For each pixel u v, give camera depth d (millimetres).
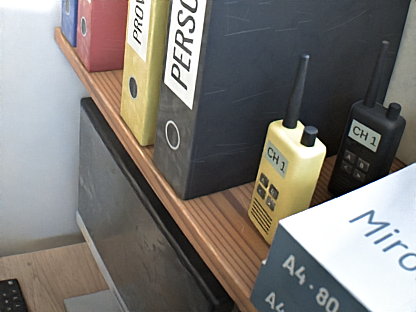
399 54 586
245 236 449
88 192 986
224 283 411
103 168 882
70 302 948
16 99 1075
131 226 773
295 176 405
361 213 339
